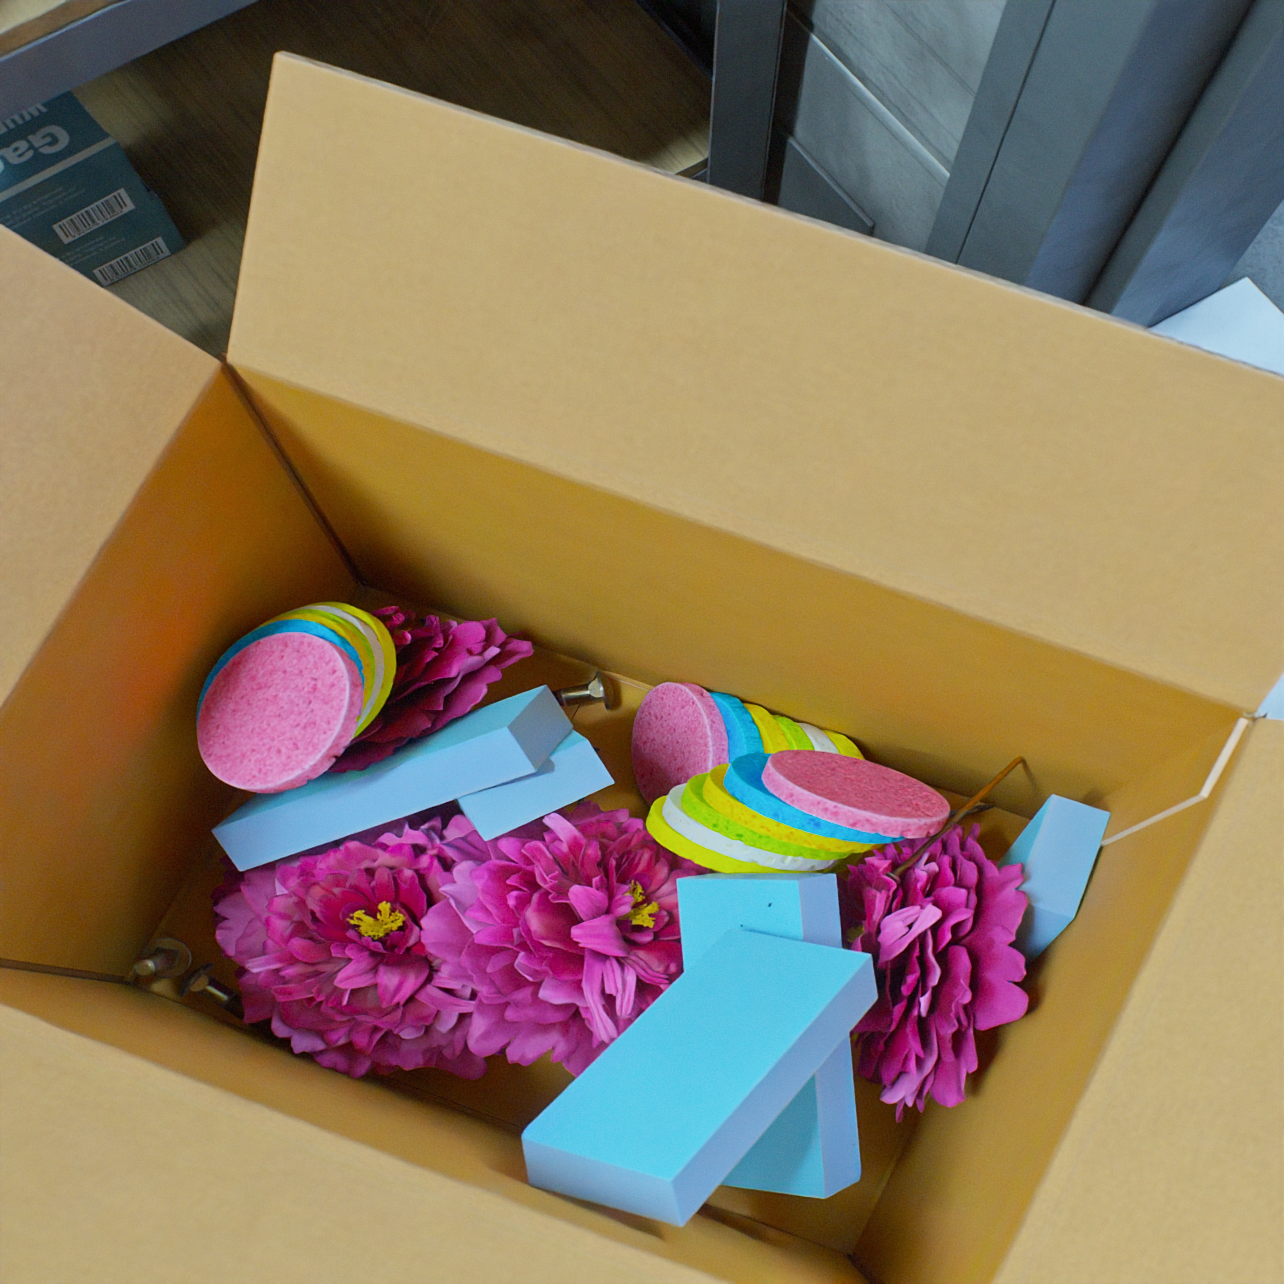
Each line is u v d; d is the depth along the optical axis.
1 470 0.631
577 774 0.832
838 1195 0.921
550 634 0.955
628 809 0.976
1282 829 0.610
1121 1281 0.561
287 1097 0.669
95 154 0.817
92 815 0.785
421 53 0.964
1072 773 0.834
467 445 0.675
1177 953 0.614
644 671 0.960
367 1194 0.588
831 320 0.596
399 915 0.872
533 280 0.620
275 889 0.887
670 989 0.742
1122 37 0.635
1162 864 0.673
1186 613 0.626
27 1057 0.601
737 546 0.675
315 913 0.851
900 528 0.639
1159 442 0.588
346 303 0.648
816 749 0.907
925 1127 0.891
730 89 0.882
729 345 0.613
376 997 0.856
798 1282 0.682
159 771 0.839
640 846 0.846
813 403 0.618
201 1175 0.576
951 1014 0.766
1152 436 0.588
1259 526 0.597
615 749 0.984
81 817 0.773
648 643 0.891
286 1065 0.811
